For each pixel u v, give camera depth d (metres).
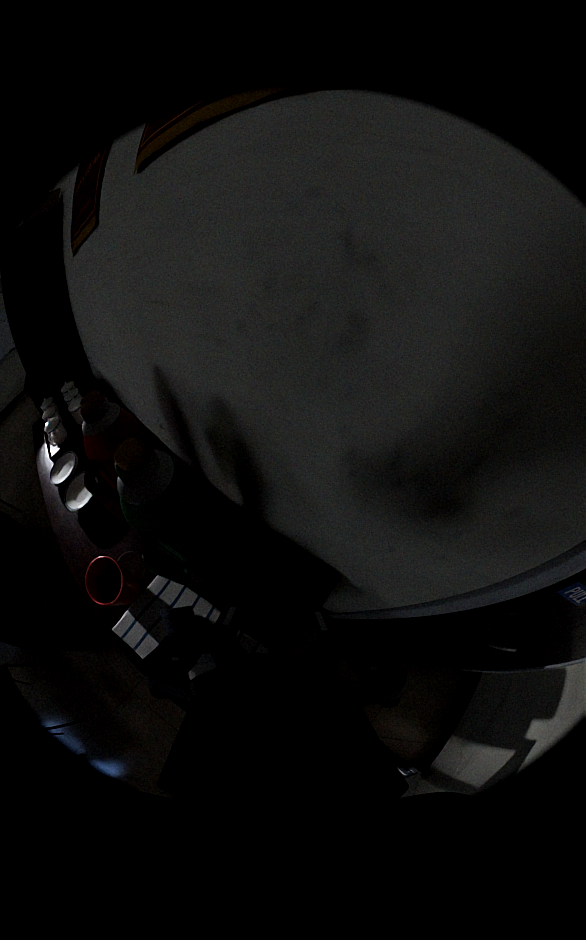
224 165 0.064
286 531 0.481
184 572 0.336
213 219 0.114
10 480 0.950
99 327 0.418
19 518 0.822
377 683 0.077
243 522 0.517
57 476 0.442
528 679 0.373
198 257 0.151
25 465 1.130
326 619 0.158
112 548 0.397
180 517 0.253
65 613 0.638
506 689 0.447
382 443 0.194
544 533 0.136
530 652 0.292
